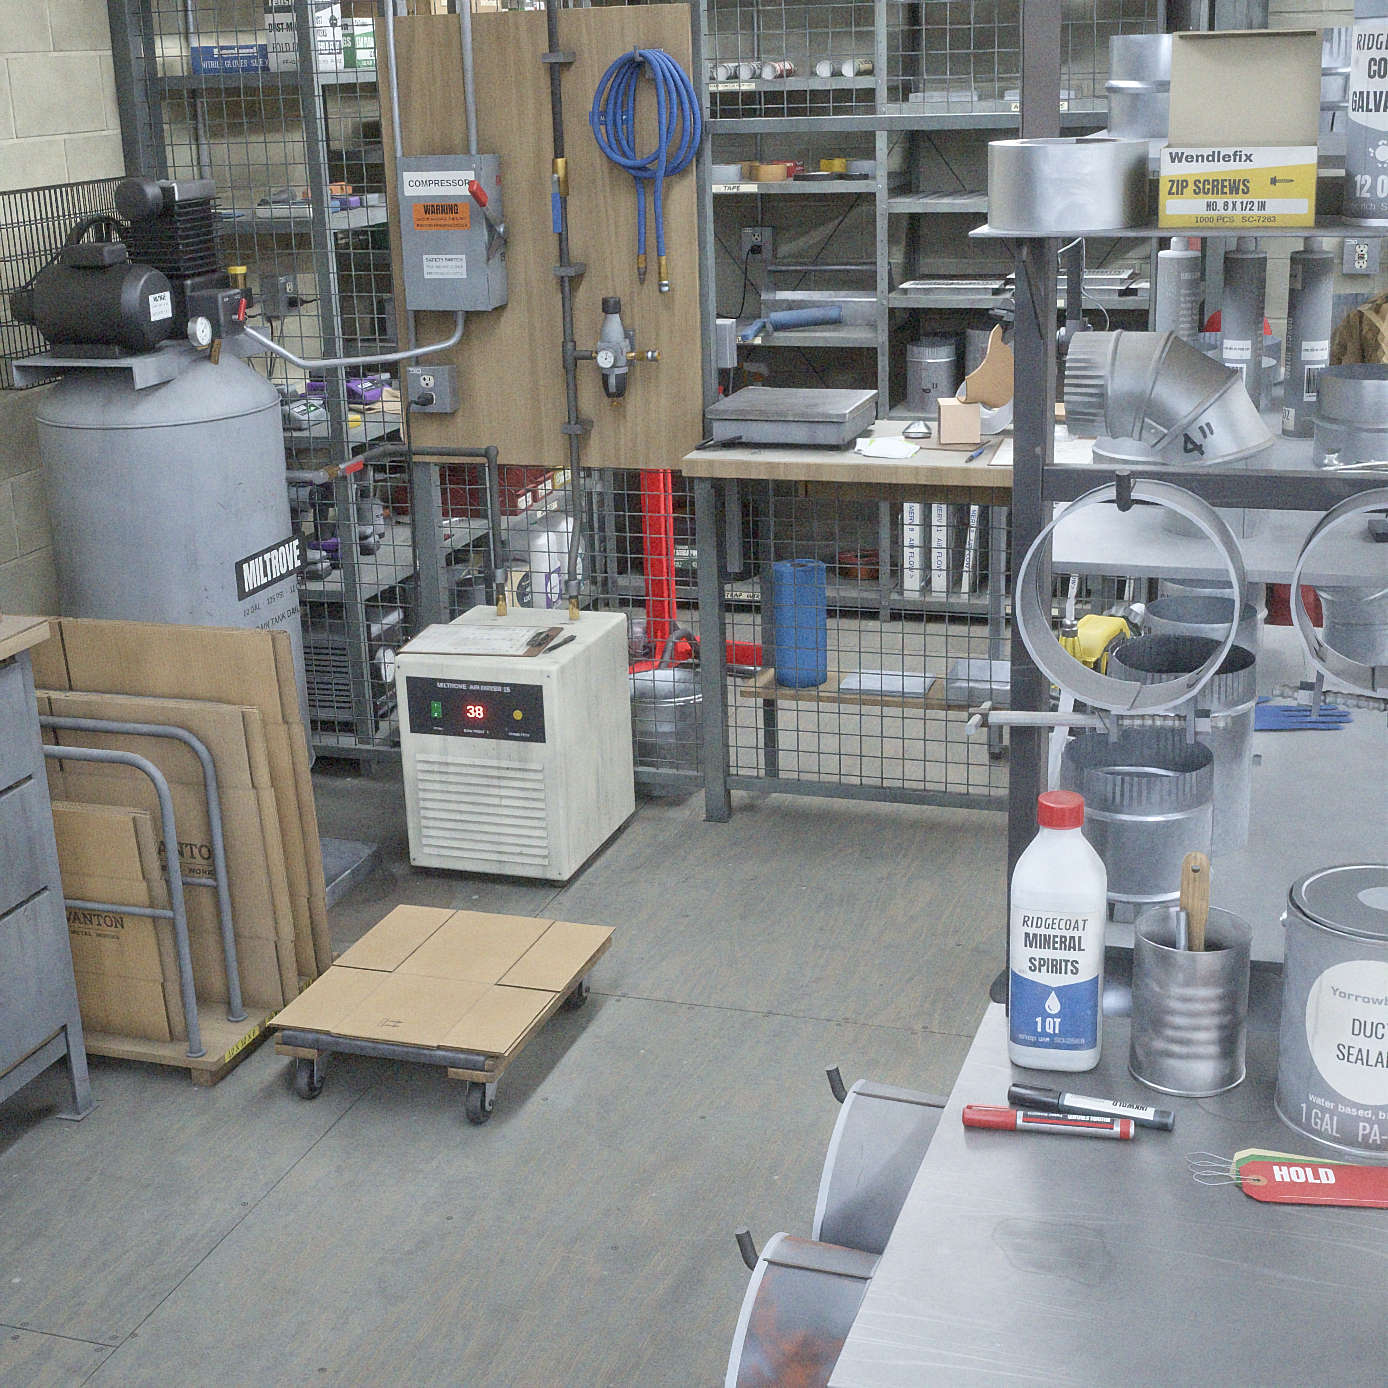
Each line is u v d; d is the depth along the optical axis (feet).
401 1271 10.241
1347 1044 5.298
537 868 14.749
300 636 14.913
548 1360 9.502
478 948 12.732
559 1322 9.785
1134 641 7.393
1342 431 7.265
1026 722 5.679
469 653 14.591
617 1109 11.740
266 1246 10.495
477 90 14.800
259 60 16.236
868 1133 5.751
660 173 14.248
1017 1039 5.865
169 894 12.596
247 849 12.281
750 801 16.432
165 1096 12.060
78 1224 10.748
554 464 15.491
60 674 12.856
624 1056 12.355
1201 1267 4.912
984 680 15.070
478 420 15.580
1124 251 20.927
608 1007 12.994
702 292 14.787
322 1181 11.089
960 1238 5.070
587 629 15.125
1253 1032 6.053
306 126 15.720
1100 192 5.069
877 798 15.578
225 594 14.079
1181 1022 5.640
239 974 12.654
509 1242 10.461
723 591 15.570
